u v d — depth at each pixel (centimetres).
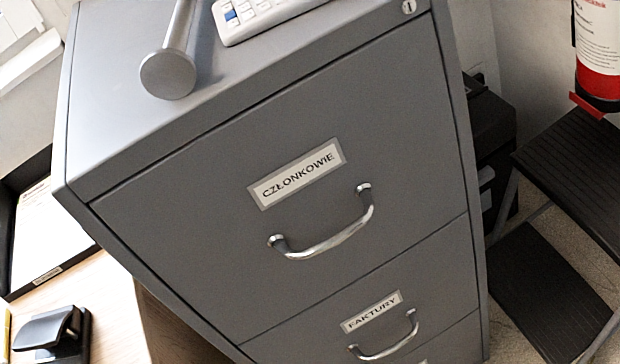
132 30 59.5
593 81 77.8
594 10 67.6
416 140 52.3
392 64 45.5
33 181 97.8
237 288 54.3
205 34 49.6
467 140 55.8
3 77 89.5
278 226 51.3
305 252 49.2
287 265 55.3
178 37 43.5
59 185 39.1
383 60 44.9
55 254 76.7
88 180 39.7
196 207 45.8
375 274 63.2
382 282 65.0
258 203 48.3
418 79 47.8
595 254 113.8
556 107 121.4
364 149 50.0
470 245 69.3
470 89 116.7
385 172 53.1
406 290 68.9
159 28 56.1
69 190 39.4
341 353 72.4
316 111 45.1
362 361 77.1
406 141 51.8
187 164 42.8
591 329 79.8
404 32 44.1
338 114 46.3
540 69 119.9
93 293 67.5
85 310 63.4
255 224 49.9
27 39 99.9
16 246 82.9
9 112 91.9
